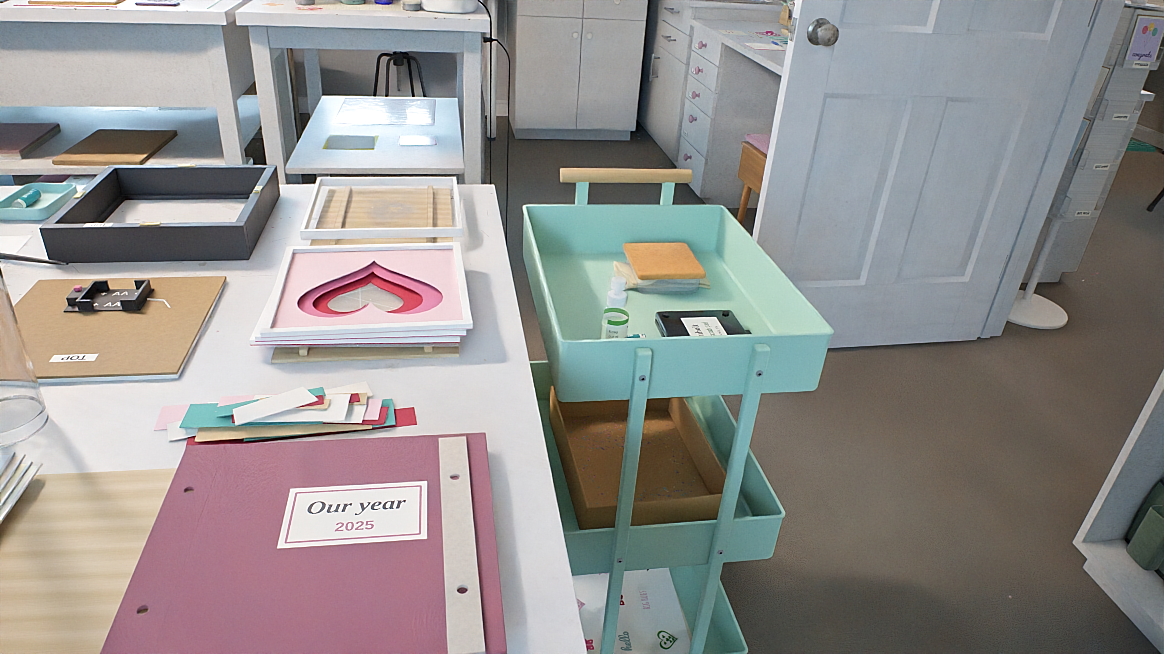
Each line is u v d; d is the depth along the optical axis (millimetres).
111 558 510
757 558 1081
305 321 755
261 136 3954
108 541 523
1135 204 3951
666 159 4057
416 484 579
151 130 2282
